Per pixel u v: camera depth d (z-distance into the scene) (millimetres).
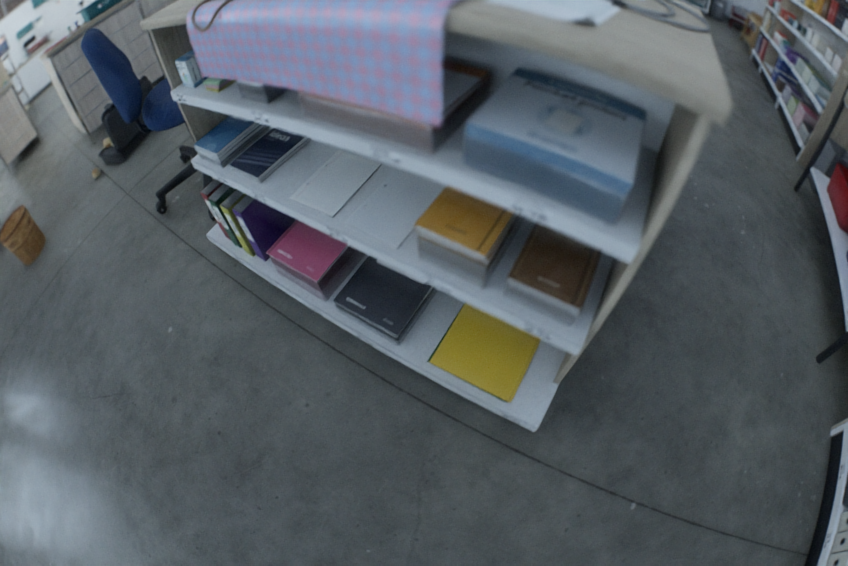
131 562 722
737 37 3423
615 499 855
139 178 1828
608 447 950
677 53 345
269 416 1063
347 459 988
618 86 585
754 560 604
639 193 563
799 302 1126
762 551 612
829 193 1205
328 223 907
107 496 850
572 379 1085
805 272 1210
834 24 1002
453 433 1022
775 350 1027
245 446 1006
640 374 1067
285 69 594
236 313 1278
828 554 401
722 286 1220
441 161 618
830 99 1230
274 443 1014
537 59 640
